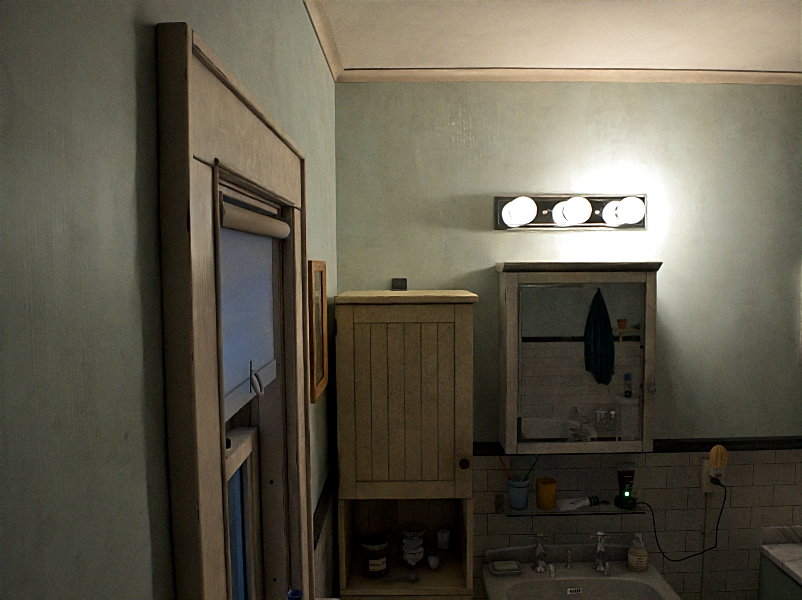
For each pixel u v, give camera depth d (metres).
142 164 0.512
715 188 1.969
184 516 0.560
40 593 0.355
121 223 0.473
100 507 0.433
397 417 1.677
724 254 1.983
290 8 1.188
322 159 1.659
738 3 1.406
